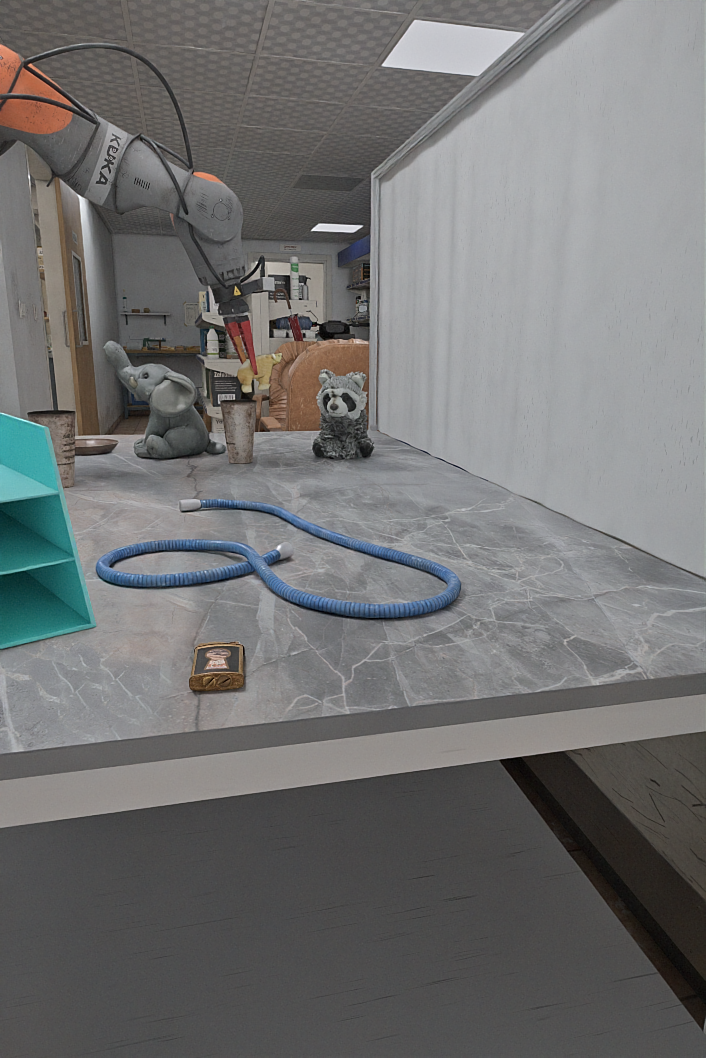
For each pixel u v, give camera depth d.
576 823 1.359
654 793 1.121
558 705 0.565
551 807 1.520
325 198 6.856
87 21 3.109
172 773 0.511
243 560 0.887
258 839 1.088
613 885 1.302
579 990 0.837
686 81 0.816
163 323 9.512
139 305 9.385
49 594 0.750
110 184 1.228
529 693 0.556
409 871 1.024
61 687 0.558
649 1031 0.788
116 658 0.610
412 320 1.847
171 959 0.875
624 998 0.827
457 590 0.752
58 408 5.340
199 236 1.315
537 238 1.177
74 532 1.012
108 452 1.740
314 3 2.923
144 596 0.759
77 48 1.086
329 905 0.961
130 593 0.768
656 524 0.913
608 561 0.894
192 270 9.433
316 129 4.650
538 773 1.502
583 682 0.572
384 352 2.108
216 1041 0.773
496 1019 0.800
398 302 1.954
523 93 1.202
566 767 1.385
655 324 0.896
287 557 0.888
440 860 1.046
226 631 0.668
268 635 0.660
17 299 3.592
